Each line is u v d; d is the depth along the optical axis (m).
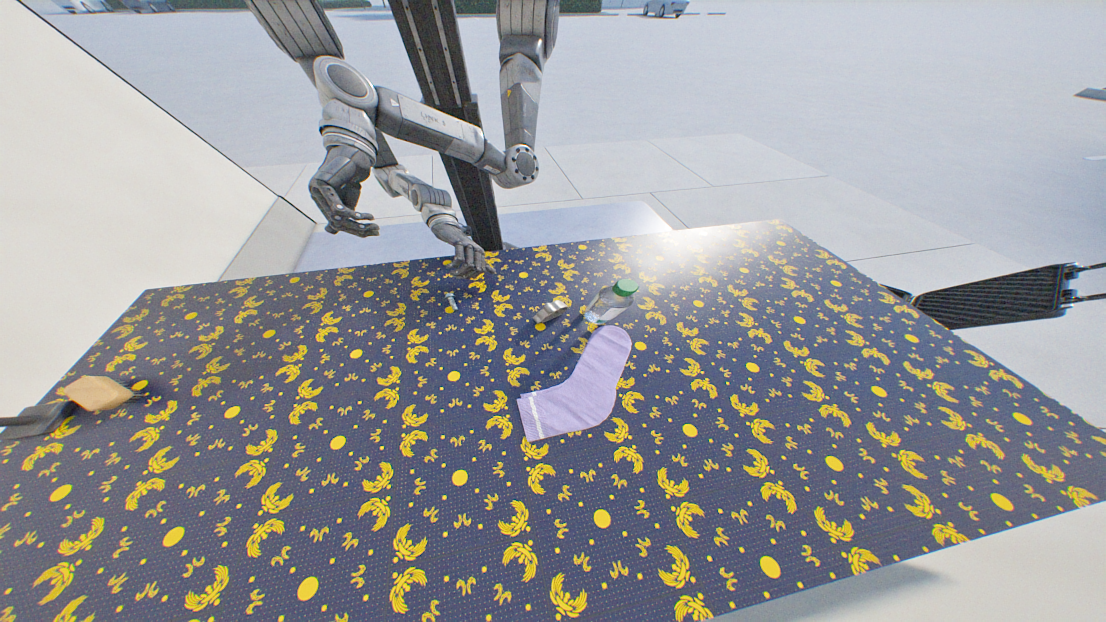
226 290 0.476
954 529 0.266
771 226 0.607
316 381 0.366
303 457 0.306
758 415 0.337
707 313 0.444
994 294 0.978
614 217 1.904
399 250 1.660
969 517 0.272
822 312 0.445
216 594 0.237
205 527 0.266
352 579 0.243
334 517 0.272
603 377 0.366
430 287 0.482
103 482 0.291
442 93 0.566
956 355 0.393
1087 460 0.306
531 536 0.262
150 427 0.327
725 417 0.336
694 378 0.369
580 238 1.743
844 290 0.478
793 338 0.412
